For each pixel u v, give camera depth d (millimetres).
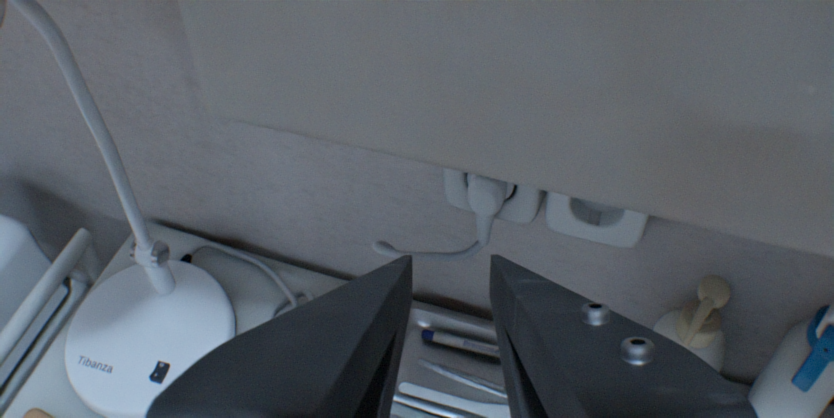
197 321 639
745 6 232
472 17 278
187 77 596
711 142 277
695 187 296
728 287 451
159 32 569
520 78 290
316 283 698
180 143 665
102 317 642
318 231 683
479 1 272
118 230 836
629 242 496
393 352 126
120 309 646
